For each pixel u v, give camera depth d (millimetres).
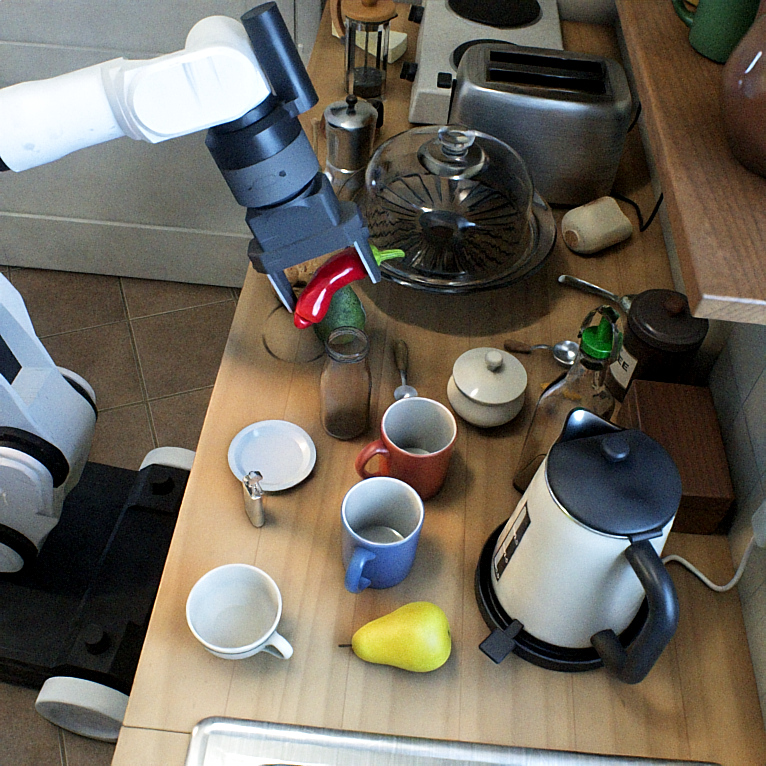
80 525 1714
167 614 839
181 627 831
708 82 738
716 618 875
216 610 830
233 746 756
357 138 1190
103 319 2335
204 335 2320
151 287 2431
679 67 752
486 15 1568
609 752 777
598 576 726
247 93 706
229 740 760
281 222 816
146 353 2263
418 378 1069
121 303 2381
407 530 892
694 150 662
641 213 1330
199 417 2133
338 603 860
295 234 826
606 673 828
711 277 560
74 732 1584
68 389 1311
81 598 1609
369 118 1184
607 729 791
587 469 716
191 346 2290
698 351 1096
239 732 764
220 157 763
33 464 1250
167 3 1824
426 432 963
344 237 828
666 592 664
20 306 1219
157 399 2164
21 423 1240
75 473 1503
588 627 782
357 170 1236
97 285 2423
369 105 1205
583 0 1734
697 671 835
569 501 699
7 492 1310
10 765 1553
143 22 1861
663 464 728
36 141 719
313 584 872
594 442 739
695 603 885
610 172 1269
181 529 904
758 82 587
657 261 1254
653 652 693
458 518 937
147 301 2393
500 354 971
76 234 2333
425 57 1464
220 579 824
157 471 1720
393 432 953
